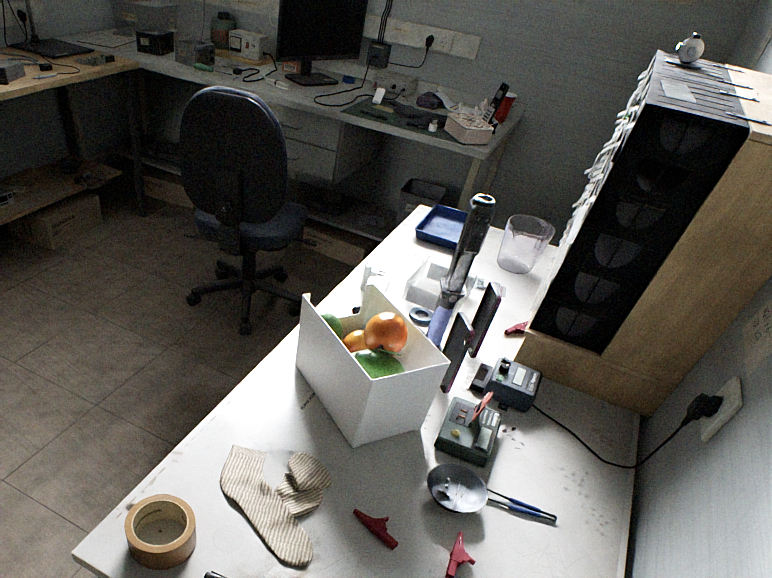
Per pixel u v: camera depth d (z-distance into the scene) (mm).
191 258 2844
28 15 2510
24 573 1527
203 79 2473
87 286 2571
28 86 2141
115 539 778
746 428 710
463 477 902
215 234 2172
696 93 889
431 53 2549
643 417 1128
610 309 1005
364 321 1089
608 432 1041
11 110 2735
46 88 2212
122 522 799
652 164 957
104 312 2436
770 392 693
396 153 2916
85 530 1643
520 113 2491
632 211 946
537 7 2256
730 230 831
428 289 1358
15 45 2516
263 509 829
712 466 751
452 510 860
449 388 1057
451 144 2128
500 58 2429
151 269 2732
